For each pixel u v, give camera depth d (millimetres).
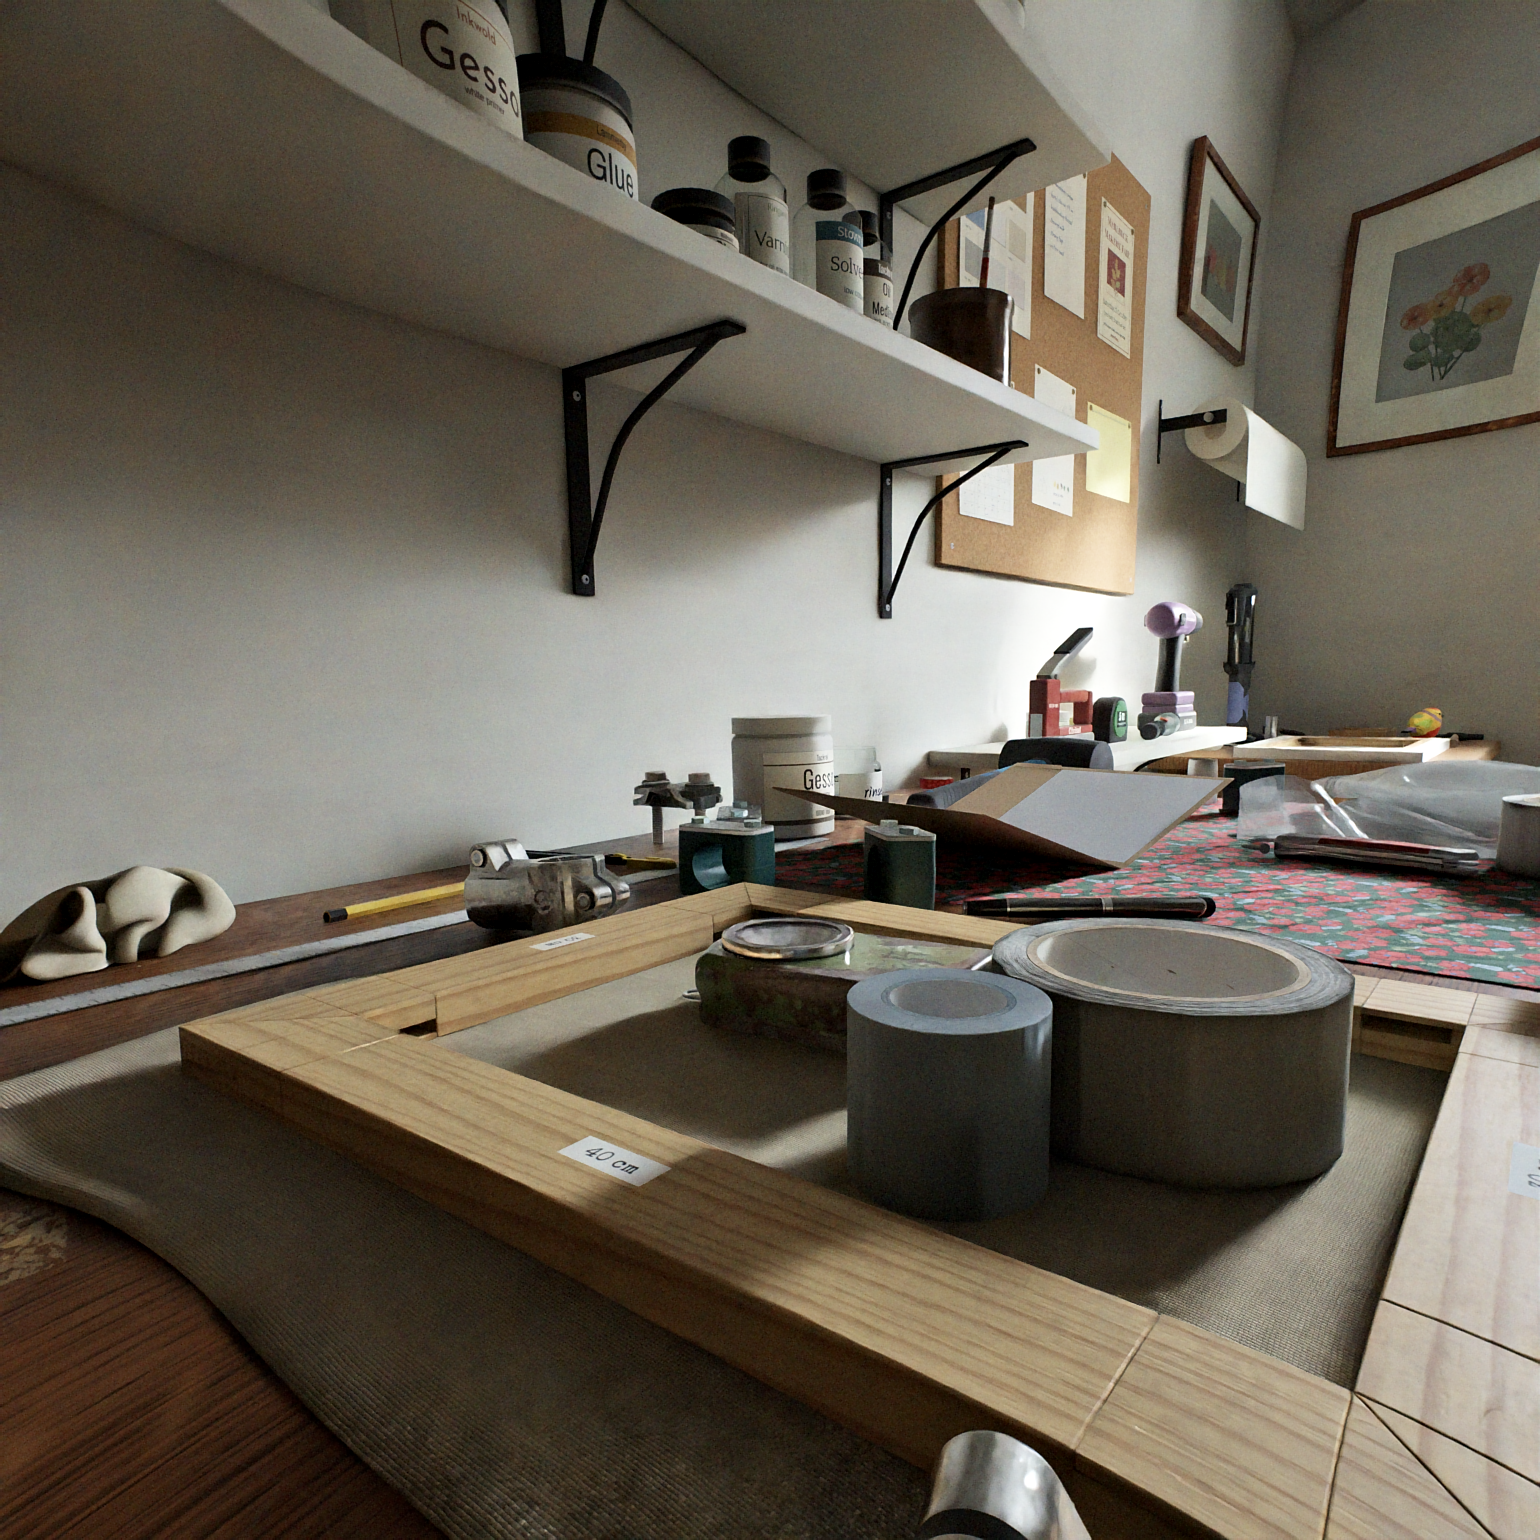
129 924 505
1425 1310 191
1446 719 2290
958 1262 204
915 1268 202
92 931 479
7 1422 204
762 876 600
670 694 960
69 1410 203
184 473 622
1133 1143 268
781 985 368
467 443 771
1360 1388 170
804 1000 364
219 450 636
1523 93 2162
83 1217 268
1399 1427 163
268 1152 295
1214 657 2365
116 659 601
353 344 698
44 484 573
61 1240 258
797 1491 170
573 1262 228
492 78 571
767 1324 193
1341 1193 265
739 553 1024
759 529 1046
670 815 972
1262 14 2153
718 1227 218
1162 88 1808
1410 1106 317
